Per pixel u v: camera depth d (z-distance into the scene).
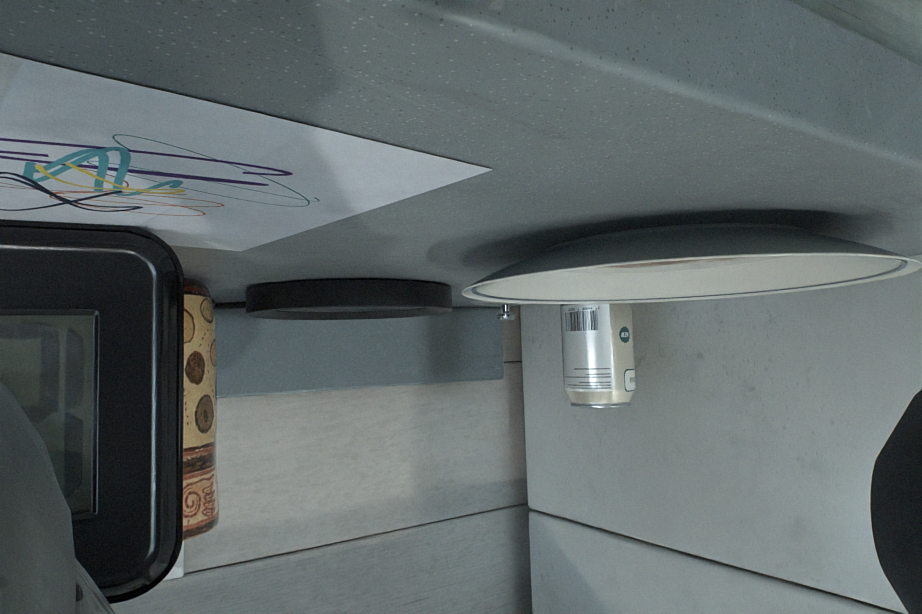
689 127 0.186
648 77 0.153
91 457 0.274
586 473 0.786
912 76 0.235
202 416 0.467
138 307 0.285
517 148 0.198
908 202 0.296
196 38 0.126
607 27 0.145
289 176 0.219
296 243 0.350
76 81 0.141
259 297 0.527
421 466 0.829
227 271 0.451
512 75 0.147
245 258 0.396
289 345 0.723
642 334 0.718
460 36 0.128
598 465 0.770
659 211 0.298
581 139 0.192
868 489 0.526
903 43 0.317
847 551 0.538
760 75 0.178
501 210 0.283
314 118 0.169
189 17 0.118
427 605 0.817
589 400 0.588
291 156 0.198
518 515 0.908
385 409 0.807
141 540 0.278
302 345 0.731
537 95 0.158
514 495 0.908
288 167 0.209
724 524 0.633
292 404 0.743
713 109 0.172
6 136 0.173
